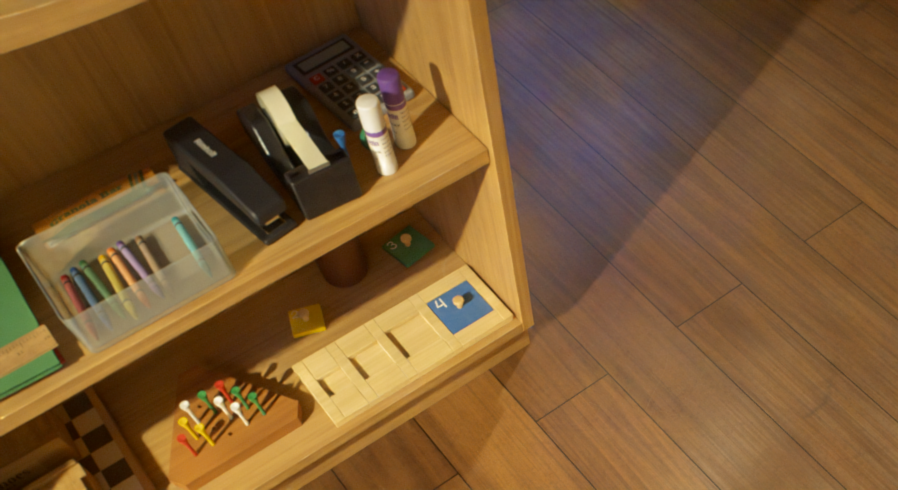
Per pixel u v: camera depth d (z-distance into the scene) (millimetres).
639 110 1436
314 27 949
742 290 1262
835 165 1375
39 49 800
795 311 1243
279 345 1124
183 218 851
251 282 819
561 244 1305
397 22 893
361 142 876
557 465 1131
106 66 842
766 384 1187
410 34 884
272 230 829
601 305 1252
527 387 1188
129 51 846
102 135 885
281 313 1148
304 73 930
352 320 1142
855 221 1320
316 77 924
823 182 1358
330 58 941
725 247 1300
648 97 1451
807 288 1262
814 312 1242
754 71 1478
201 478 1019
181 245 835
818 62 1488
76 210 839
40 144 854
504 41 1520
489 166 918
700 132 1411
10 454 986
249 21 899
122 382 1100
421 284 1169
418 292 1149
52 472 968
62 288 812
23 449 989
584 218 1329
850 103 1440
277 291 1165
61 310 800
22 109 824
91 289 811
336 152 820
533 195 1351
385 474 1127
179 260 826
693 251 1297
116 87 861
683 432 1153
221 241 837
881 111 1431
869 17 1543
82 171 883
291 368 1108
